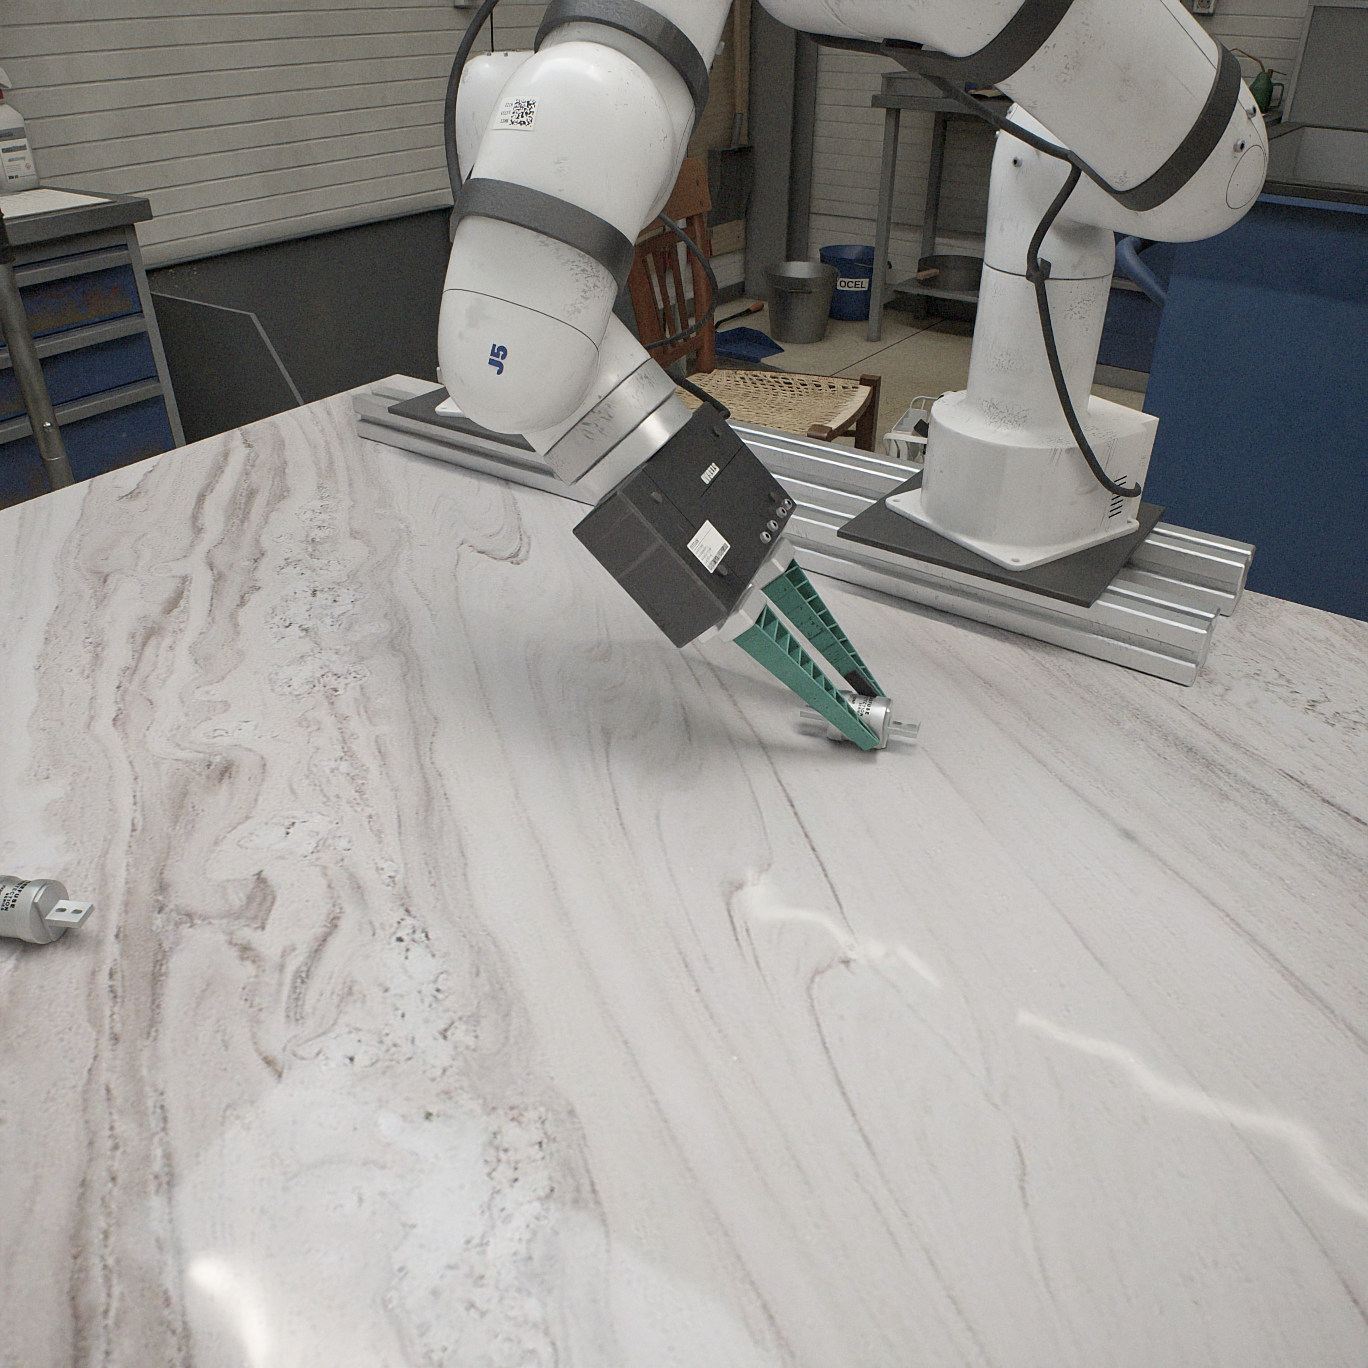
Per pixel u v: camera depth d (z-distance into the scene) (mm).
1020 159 621
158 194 2617
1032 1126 410
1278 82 3504
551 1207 383
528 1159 399
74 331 2039
